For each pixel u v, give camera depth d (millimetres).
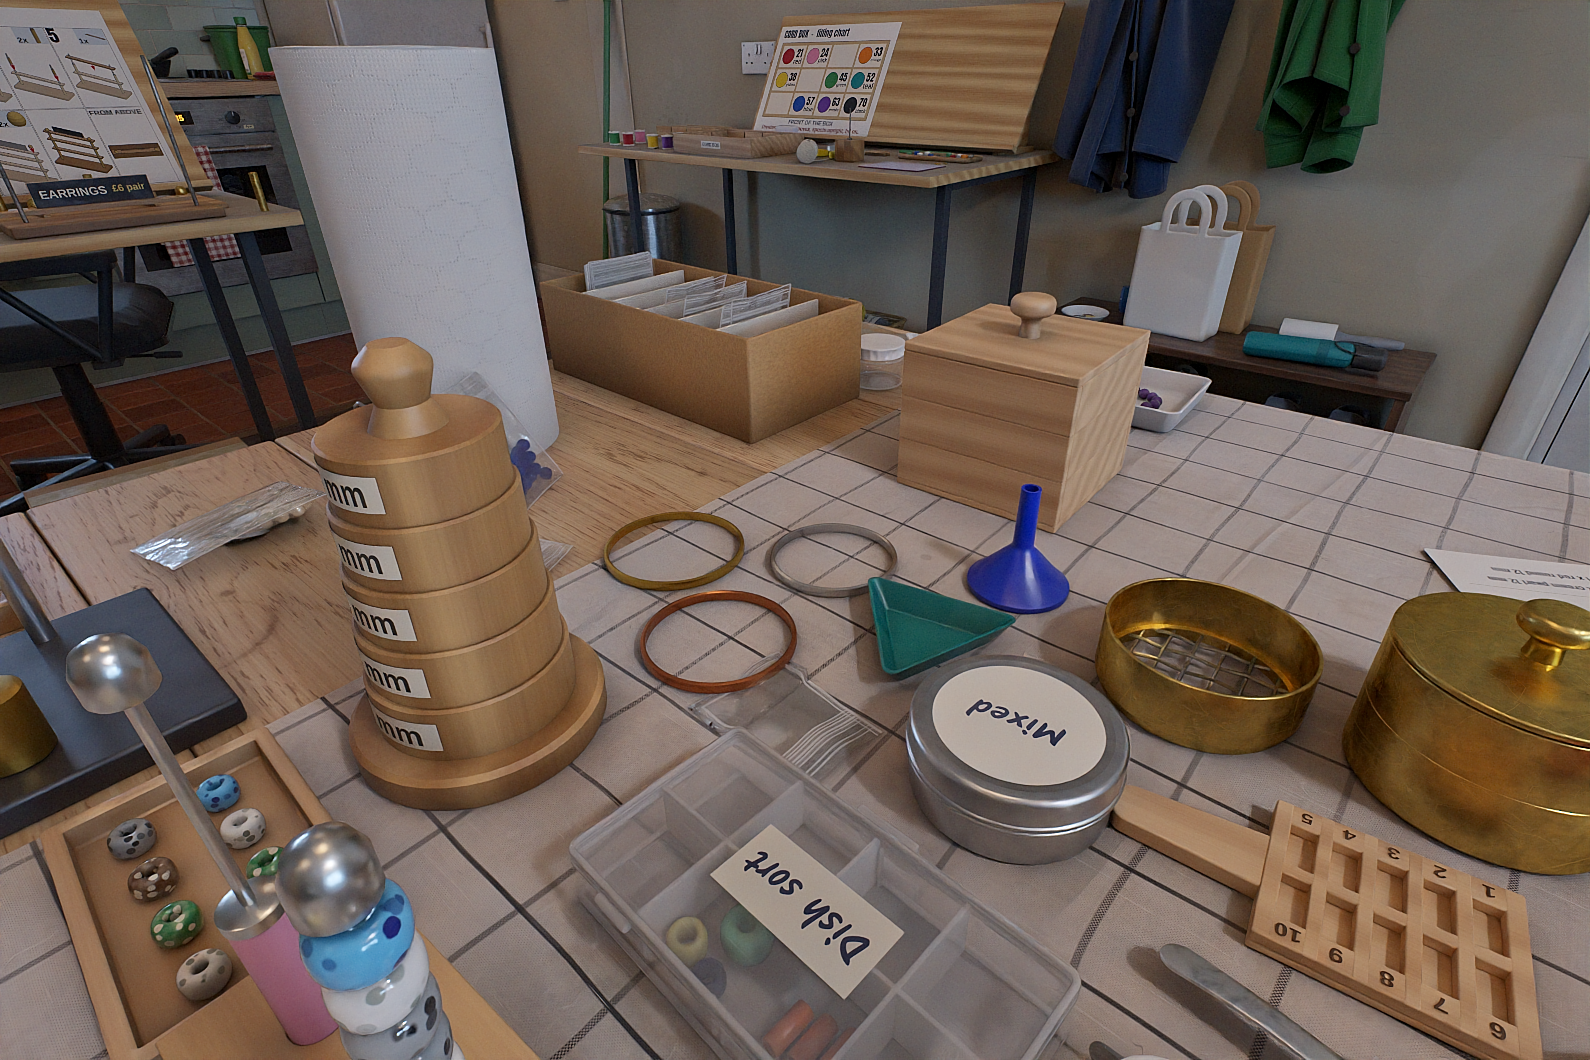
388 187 427
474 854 265
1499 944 232
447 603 255
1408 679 261
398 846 268
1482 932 235
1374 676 281
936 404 450
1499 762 243
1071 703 279
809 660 347
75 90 1394
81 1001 226
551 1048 213
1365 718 283
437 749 278
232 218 1292
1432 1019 211
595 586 398
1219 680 334
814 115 2291
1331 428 554
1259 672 338
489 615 265
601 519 459
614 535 430
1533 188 1533
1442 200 1622
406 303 457
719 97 2711
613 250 2906
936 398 449
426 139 423
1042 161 1988
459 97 427
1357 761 286
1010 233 2227
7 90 1337
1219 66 1776
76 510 475
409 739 278
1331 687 329
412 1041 104
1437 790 258
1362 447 526
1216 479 490
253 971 159
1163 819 264
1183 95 1721
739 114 2683
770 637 361
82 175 1342
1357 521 444
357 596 257
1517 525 439
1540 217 1542
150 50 3045
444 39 3184
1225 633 349
